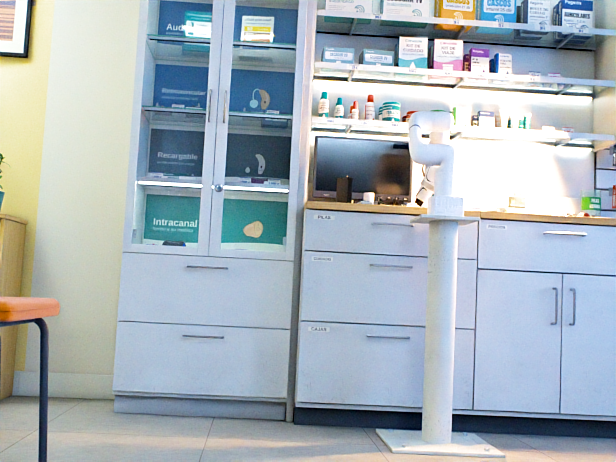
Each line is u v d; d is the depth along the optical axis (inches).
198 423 116.41
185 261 122.49
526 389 118.91
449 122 116.85
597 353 119.95
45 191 138.82
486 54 136.93
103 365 136.71
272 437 108.18
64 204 138.79
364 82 141.17
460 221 110.50
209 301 122.15
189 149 139.87
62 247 138.12
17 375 135.36
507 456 103.20
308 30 127.83
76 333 136.95
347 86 142.00
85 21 141.84
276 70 141.98
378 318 118.70
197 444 100.62
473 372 119.30
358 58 142.56
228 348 121.67
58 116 140.09
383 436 110.75
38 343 136.47
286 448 100.99
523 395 118.81
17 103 139.92
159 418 119.07
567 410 118.96
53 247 138.04
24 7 141.01
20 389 135.18
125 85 141.20
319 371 117.55
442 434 107.44
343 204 119.39
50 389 135.44
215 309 122.09
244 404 123.52
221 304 122.20
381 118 138.09
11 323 69.06
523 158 142.51
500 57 137.00
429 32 143.67
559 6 140.68
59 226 138.41
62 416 116.44
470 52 137.21
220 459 92.40
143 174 136.10
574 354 119.76
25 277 137.34
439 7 137.14
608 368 119.84
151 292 121.81
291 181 124.45
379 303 118.91
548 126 135.48
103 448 95.22
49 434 102.22
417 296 119.30
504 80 137.70
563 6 139.50
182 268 122.38
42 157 139.31
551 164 142.69
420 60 135.92
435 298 109.40
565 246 121.15
